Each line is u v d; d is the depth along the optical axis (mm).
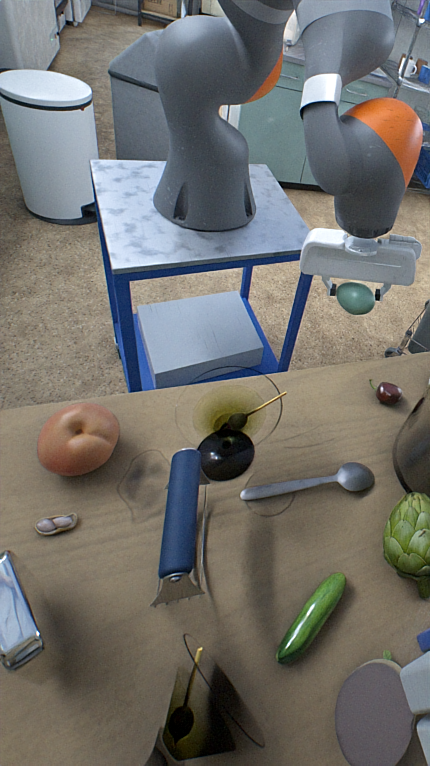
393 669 374
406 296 2329
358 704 361
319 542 496
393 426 664
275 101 2213
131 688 345
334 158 516
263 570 452
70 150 1611
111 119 2537
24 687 321
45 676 302
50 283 1529
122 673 350
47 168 1602
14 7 2029
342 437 615
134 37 3718
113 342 1457
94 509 431
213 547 449
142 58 1719
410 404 711
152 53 1707
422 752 385
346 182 530
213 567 436
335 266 677
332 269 679
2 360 1259
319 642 422
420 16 2228
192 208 901
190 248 874
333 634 431
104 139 2351
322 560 482
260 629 411
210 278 1871
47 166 1597
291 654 388
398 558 462
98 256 1713
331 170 526
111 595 386
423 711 109
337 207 609
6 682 319
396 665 389
